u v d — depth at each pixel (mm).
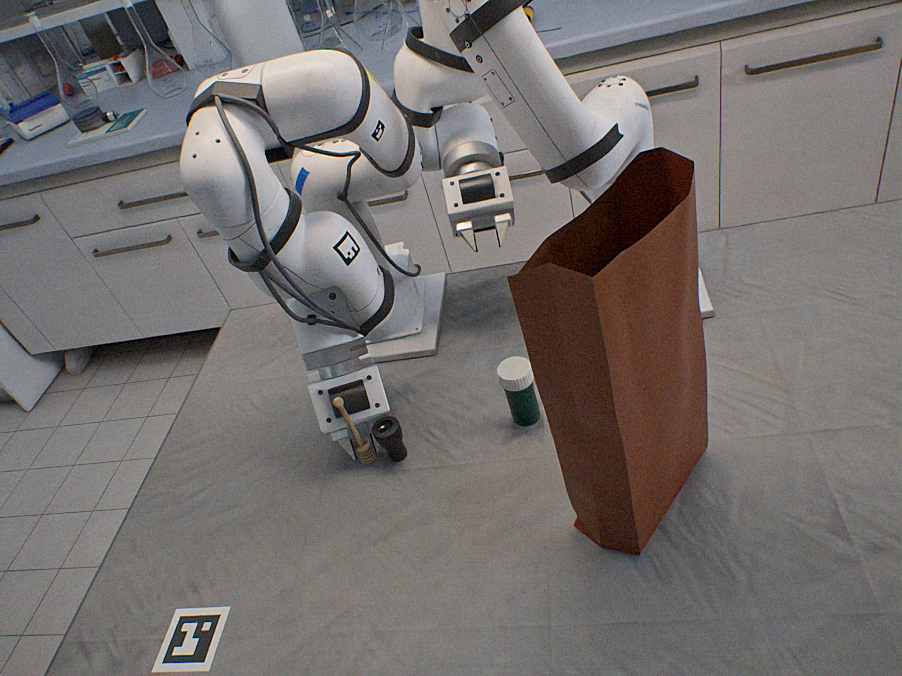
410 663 621
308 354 777
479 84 826
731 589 595
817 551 600
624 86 742
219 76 644
